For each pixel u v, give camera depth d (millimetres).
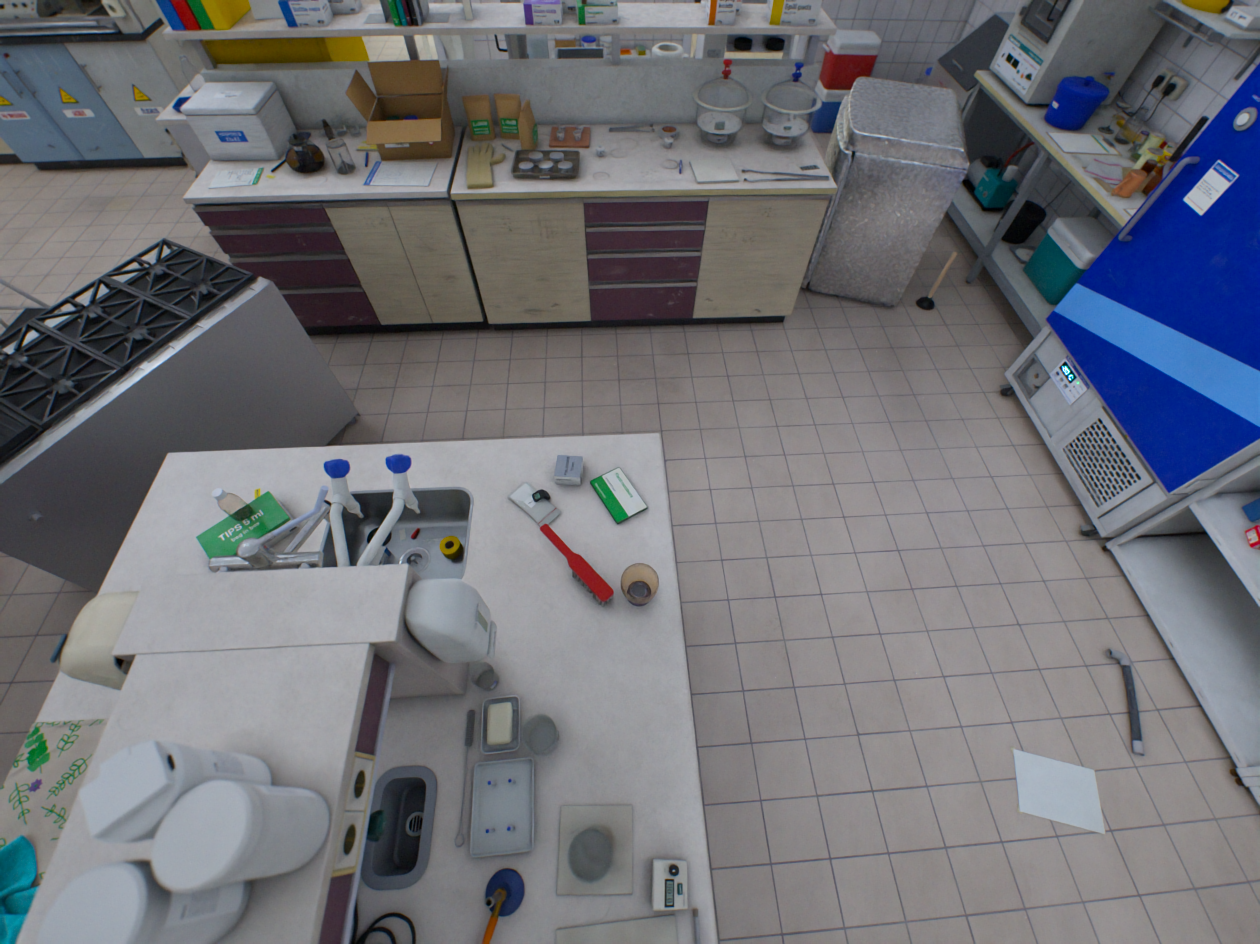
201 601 872
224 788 567
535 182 2438
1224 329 1836
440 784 1125
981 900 1737
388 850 1115
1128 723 2046
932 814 1870
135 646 829
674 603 1355
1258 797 1863
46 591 2245
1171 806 1892
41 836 1053
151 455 1896
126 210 3815
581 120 2747
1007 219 3139
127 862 535
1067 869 1786
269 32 2261
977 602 2308
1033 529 2512
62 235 3639
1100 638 2229
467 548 1426
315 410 2486
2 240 3600
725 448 2737
